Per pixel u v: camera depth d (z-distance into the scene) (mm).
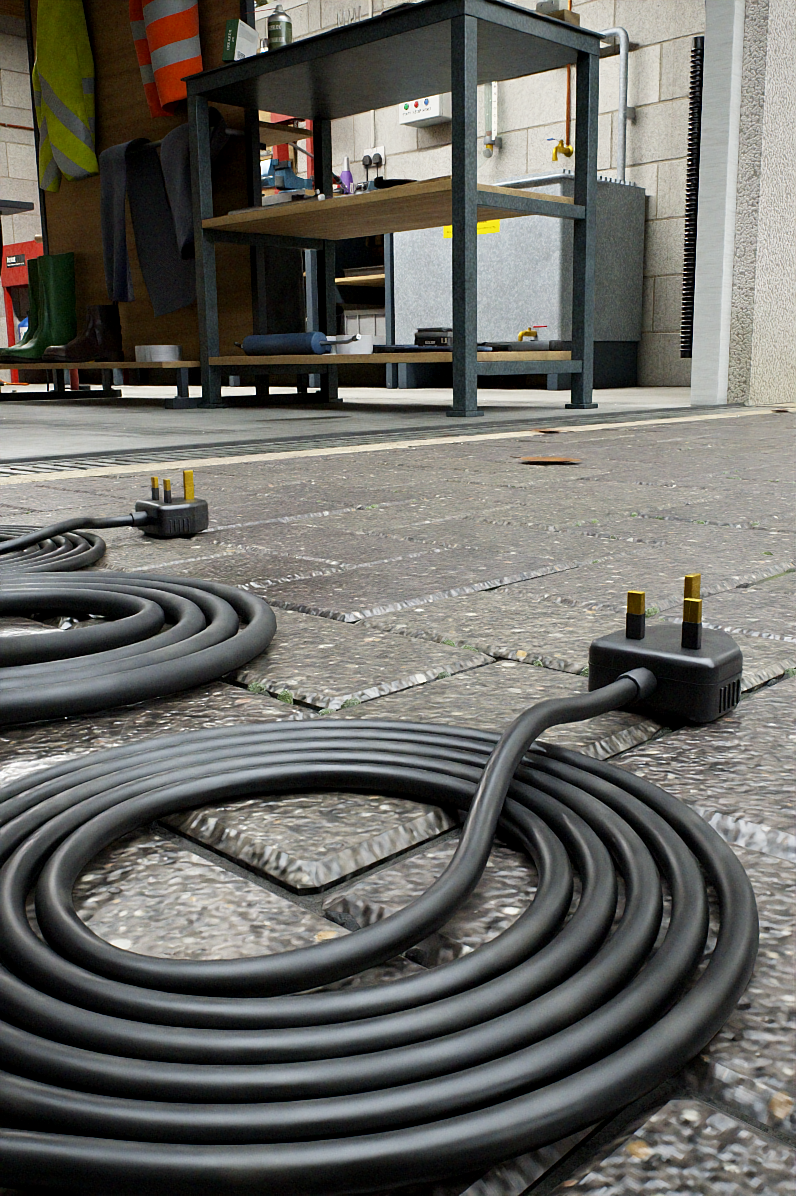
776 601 572
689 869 254
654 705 386
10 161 7361
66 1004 204
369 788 321
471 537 796
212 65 3189
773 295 2813
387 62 2616
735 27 2626
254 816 307
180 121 3334
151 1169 163
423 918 236
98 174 3638
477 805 281
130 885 272
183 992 214
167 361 3055
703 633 407
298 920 254
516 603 575
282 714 403
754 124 2676
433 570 667
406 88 2869
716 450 1502
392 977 230
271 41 2868
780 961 233
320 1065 185
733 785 327
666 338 4599
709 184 2725
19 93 7342
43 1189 166
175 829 310
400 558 721
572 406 2742
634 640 398
